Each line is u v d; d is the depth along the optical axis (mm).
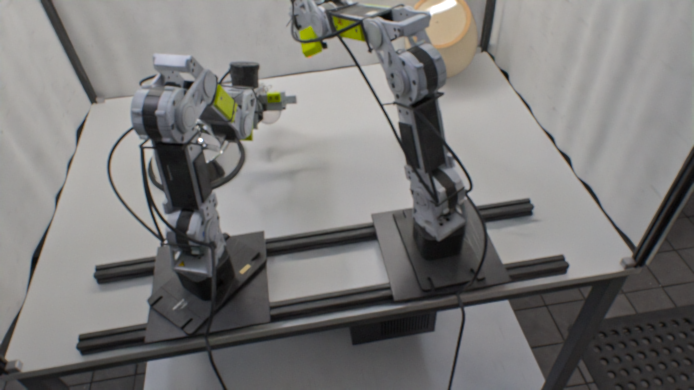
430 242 965
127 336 942
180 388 1596
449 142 1331
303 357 1646
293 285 1038
